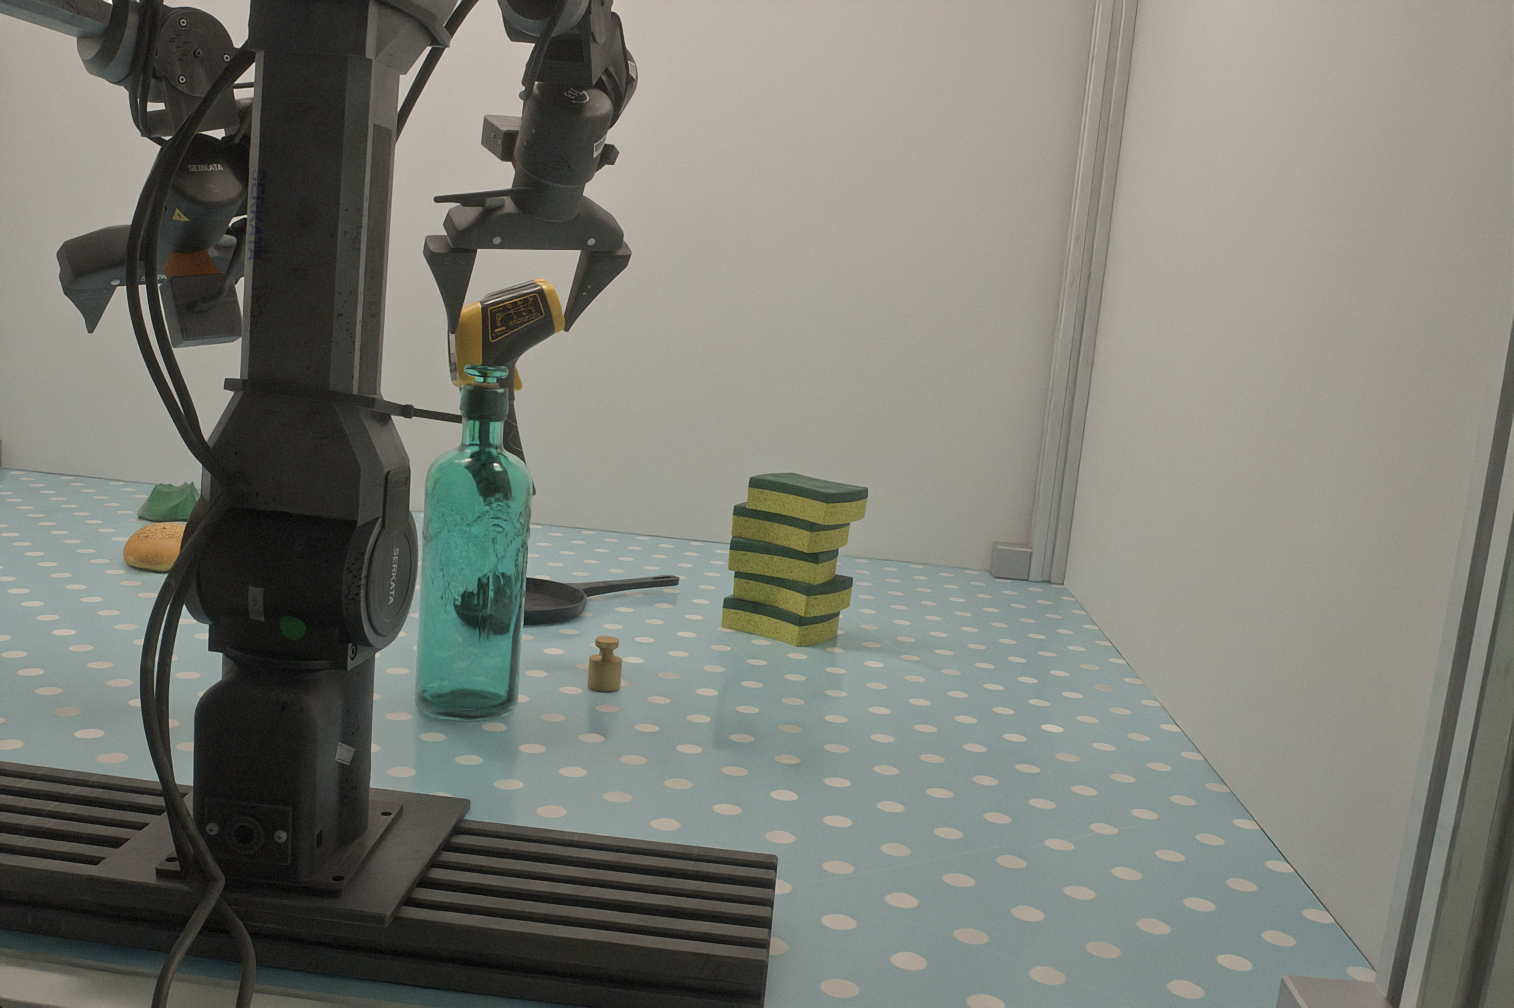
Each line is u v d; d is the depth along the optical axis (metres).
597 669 0.961
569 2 0.790
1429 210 0.662
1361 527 0.710
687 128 1.498
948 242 1.503
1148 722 1.015
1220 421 0.984
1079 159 1.466
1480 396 0.592
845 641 1.173
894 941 0.625
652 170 1.507
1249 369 0.928
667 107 1.496
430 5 0.546
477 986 0.541
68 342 1.574
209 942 0.545
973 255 1.504
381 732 0.836
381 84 0.535
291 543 0.545
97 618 1.018
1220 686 0.921
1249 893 0.715
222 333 0.854
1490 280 0.592
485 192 0.889
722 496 1.562
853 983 0.583
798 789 0.809
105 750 0.759
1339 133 0.796
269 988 0.534
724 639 1.140
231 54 0.804
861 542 1.562
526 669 0.999
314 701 0.536
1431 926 0.506
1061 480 1.507
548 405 1.556
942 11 1.464
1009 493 1.544
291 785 0.532
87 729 0.788
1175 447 1.102
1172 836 0.788
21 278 1.565
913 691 1.039
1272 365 0.880
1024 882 0.705
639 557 1.445
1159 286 1.209
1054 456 1.494
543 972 0.543
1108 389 1.384
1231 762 0.881
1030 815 0.802
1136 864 0.742
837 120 1.488
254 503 0.550
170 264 0.853
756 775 0.826
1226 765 0.890
